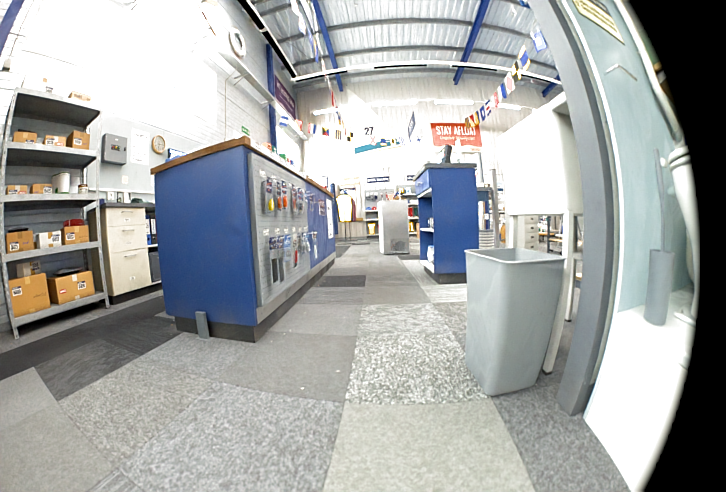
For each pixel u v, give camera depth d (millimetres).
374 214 8996
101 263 1805
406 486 364
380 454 472
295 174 1827
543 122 453
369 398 696
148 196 2804
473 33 4416
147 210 2560
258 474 452
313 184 2323
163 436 547
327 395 743
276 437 574
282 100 7624
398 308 1468
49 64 1169
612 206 214
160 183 1273
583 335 309
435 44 5662
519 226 2659
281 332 1298
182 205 1228
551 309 442
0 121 835
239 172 1091
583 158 285
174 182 1233
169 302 1349
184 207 1225
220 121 4375
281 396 758
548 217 2466
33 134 1093
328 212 3109
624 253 183
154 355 1043
